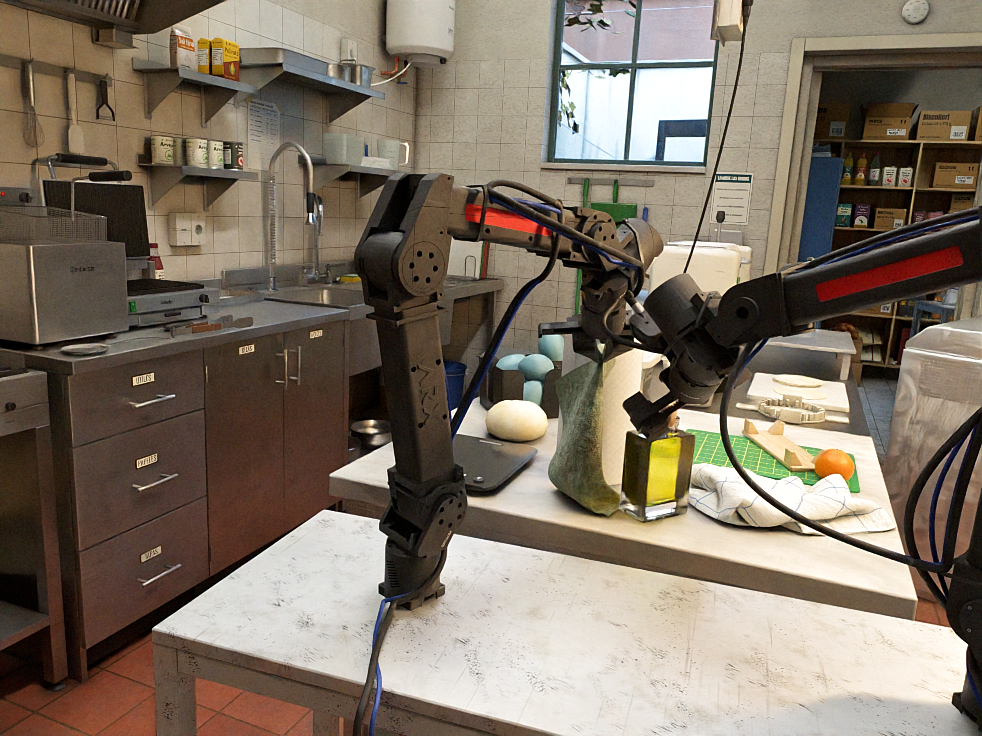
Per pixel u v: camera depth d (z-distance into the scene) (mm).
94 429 1915
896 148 6584
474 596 834
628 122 4099
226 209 3116
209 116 2926
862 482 1240
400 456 799
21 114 2272
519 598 835
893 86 6526
